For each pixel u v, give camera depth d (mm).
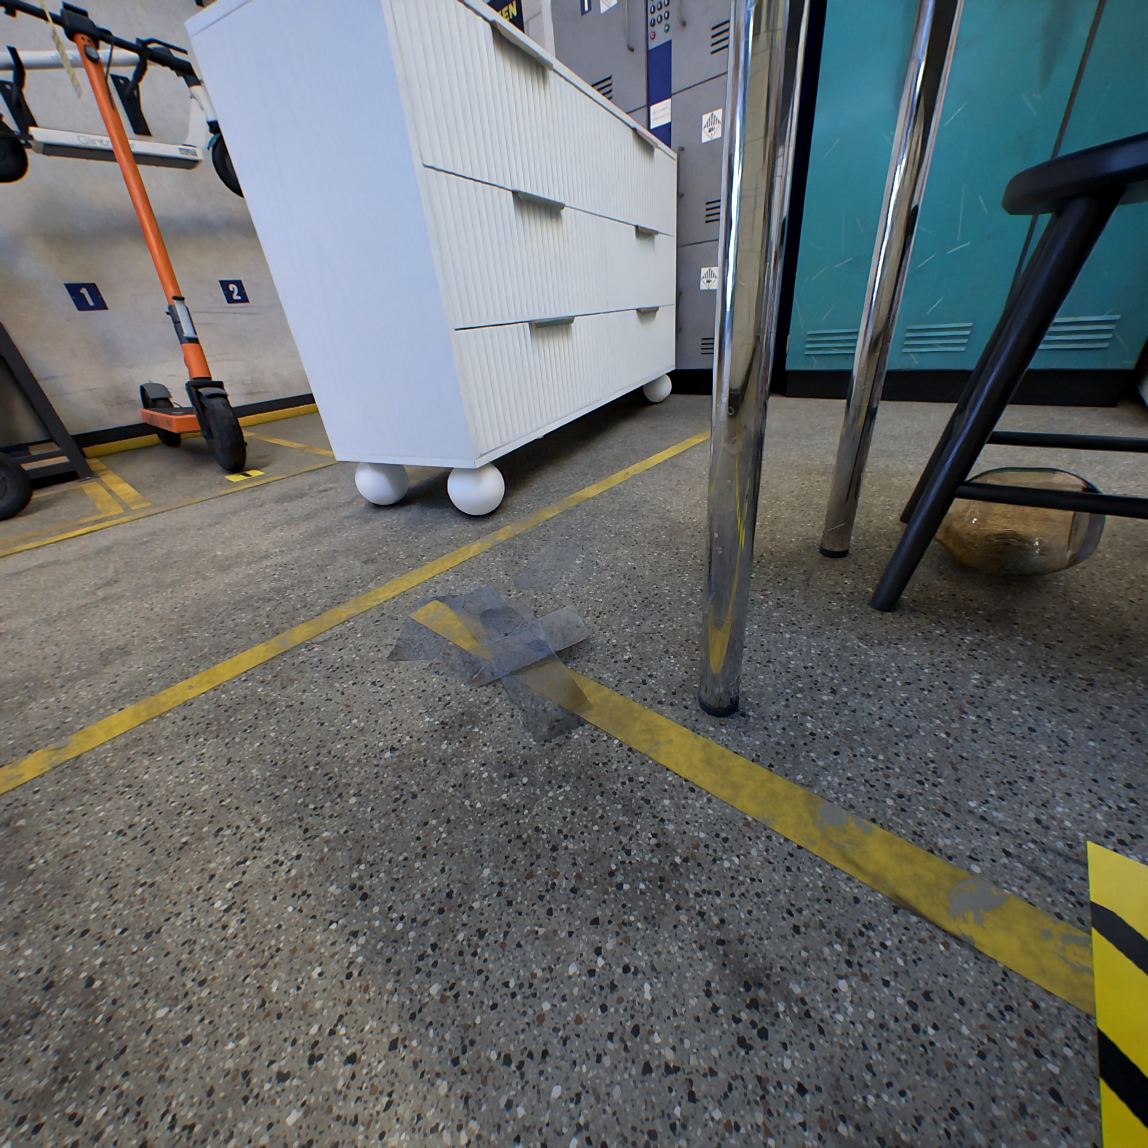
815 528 822
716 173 1635
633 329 1516
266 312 2448
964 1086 243
